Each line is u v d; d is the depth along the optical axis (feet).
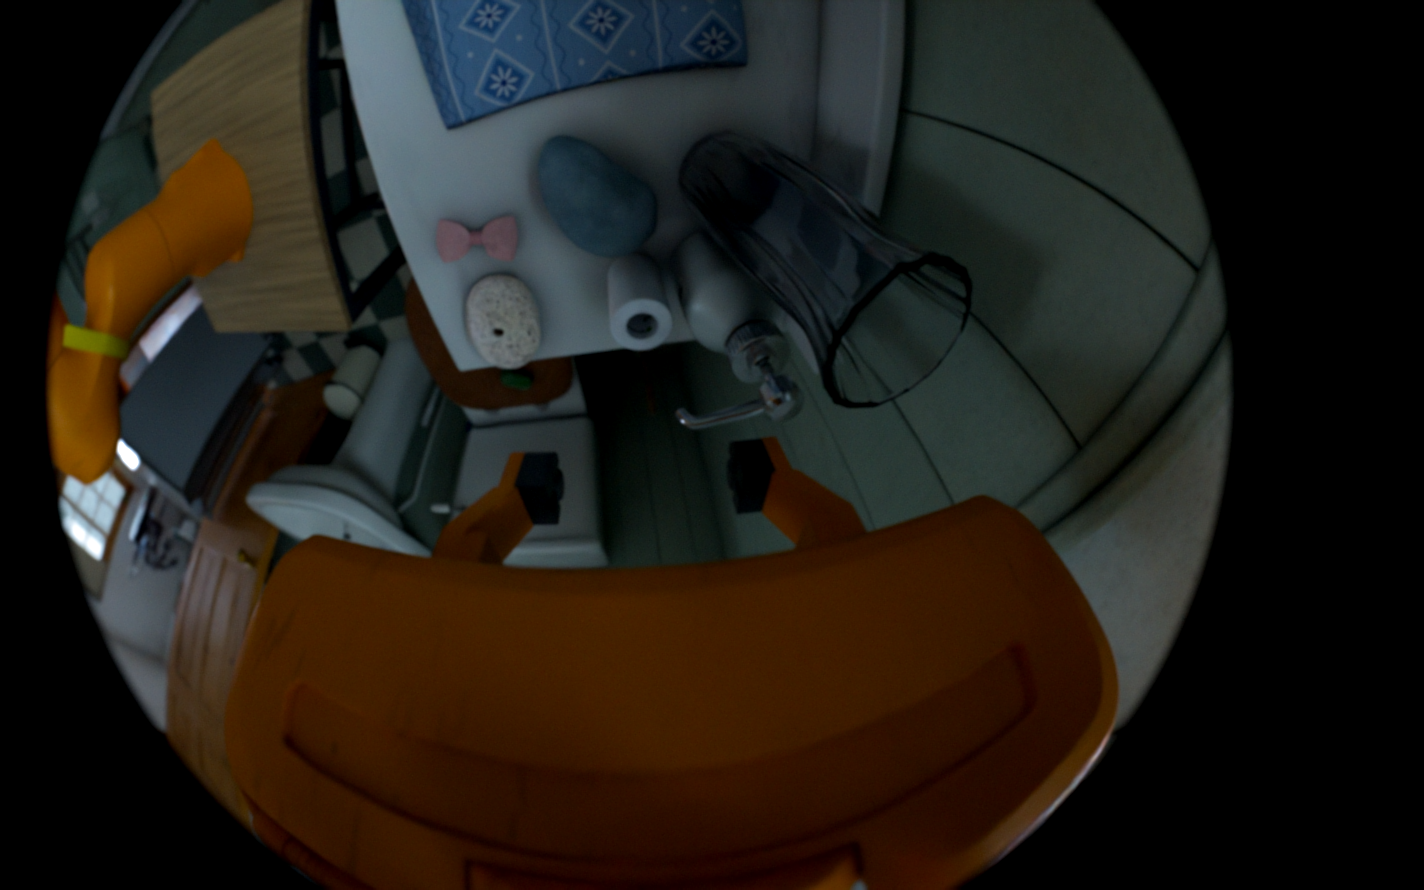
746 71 0.577
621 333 0.793
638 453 3.645
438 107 0.547
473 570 0.194
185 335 1.858
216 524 2.122
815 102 0.622
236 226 0.685
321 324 1.210
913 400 0.641
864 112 0.480
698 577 0.189
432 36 0.408
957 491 0.499
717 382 2.575
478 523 0.260
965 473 0.480
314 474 1.977
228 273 0.859
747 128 0.682
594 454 3.051
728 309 0.702
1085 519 0.179
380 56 0.417
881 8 0.287
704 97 0.626
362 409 3.190
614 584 0.188
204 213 0.486
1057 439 0.268
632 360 4.646
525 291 0.888
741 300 0.693
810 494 0.265
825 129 0.628
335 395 3.249
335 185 2.397
